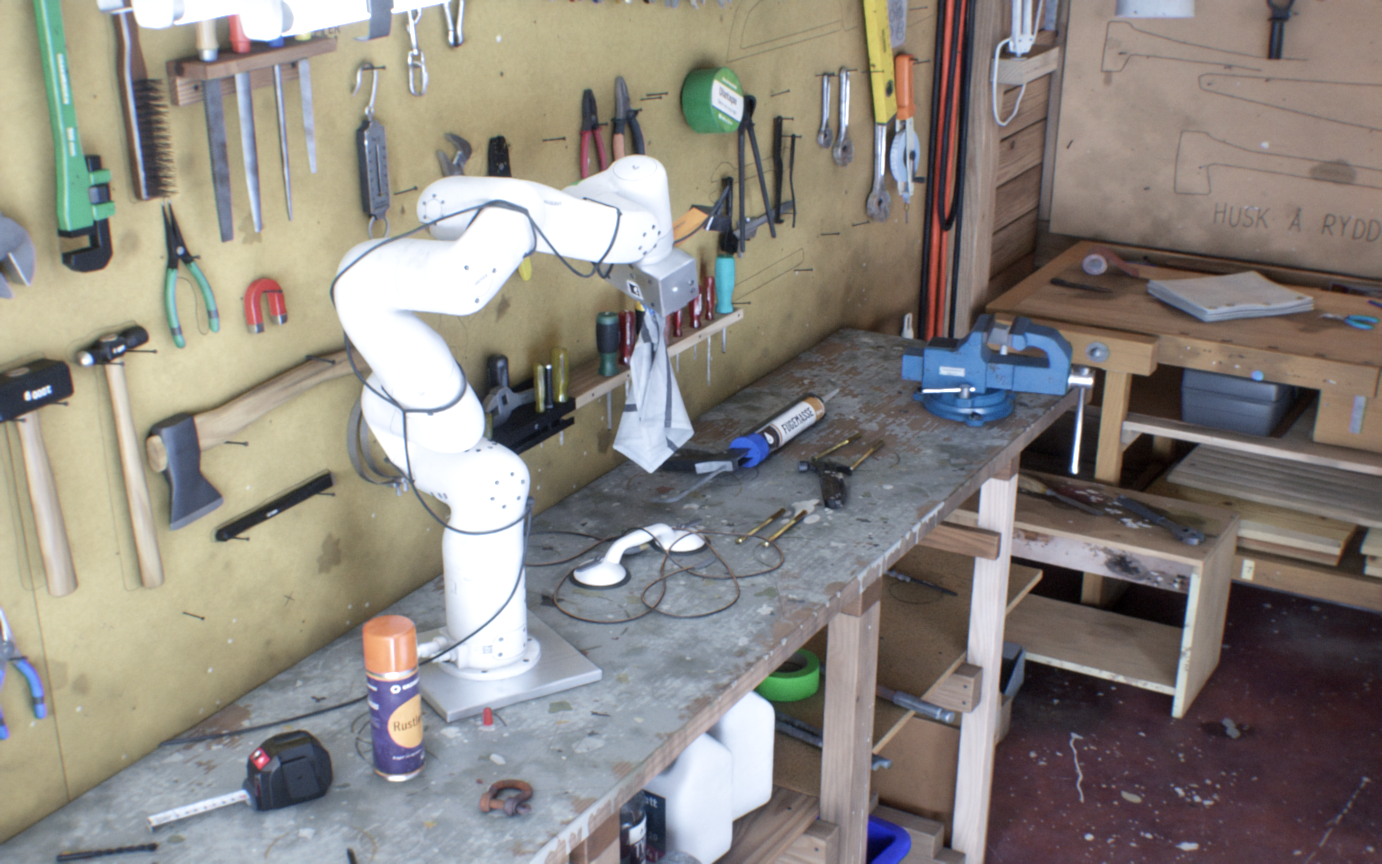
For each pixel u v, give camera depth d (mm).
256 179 2015
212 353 2064
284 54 1976
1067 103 4603
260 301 2114
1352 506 4197
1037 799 3677
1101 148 4604
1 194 1764
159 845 1949
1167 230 4602
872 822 3194
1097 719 3966
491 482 2144
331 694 2245
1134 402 4248
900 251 3728
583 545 2642
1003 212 4537
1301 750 3853
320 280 2196
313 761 2012
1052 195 4713
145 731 2108
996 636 3199
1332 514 4172
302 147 2117
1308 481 4326
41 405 1811
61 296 1857
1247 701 4040
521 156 2499
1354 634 4332
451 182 2072
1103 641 4148
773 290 3263
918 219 3772
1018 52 3929
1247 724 3950
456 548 2195
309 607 2318
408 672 2018
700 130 2845
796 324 3377
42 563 1915
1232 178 4475
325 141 2149
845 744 2706
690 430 2631
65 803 2022
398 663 2005
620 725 2181
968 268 4164
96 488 1957
